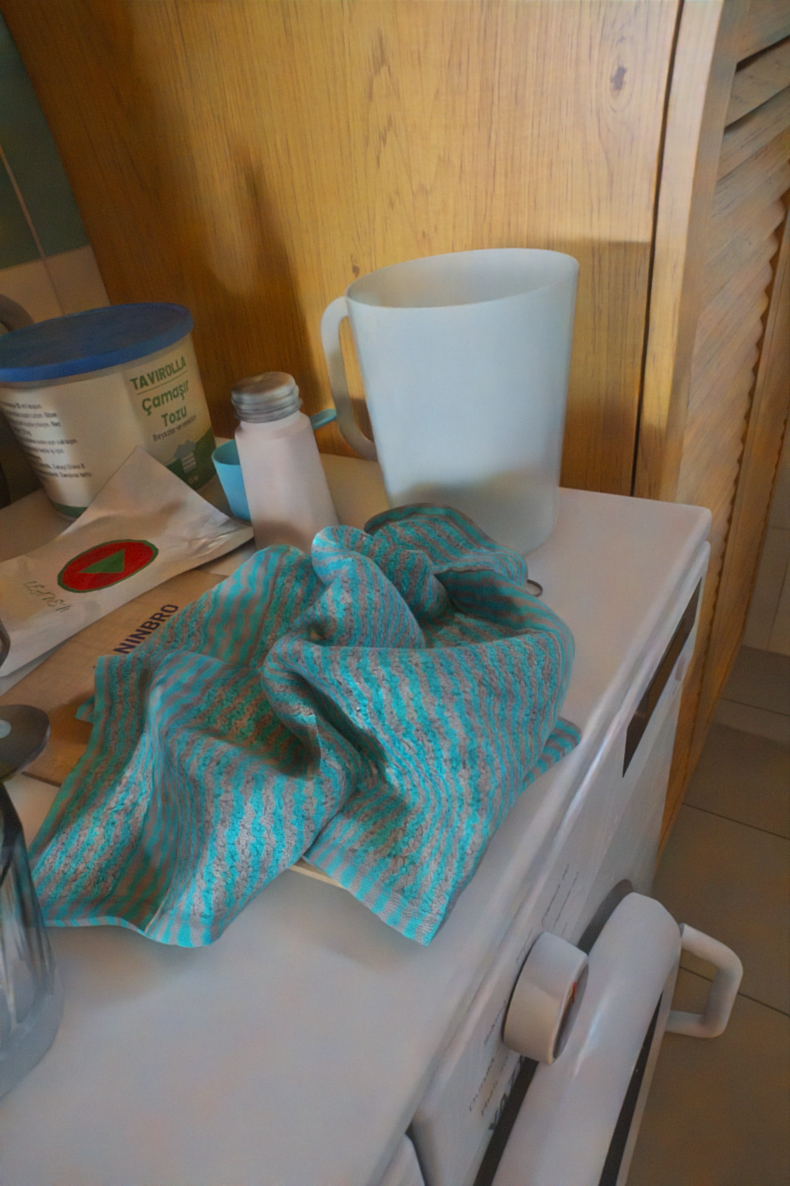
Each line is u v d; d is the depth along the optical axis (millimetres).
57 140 609
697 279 454
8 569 497
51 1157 216
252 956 256
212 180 552
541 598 403
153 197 590
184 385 524
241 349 634
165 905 267
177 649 371
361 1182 203
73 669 397
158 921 260
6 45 576
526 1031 284
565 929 356
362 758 293
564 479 540
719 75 384
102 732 342
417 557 350
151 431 512
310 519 449
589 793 330
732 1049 982
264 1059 229
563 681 311
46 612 453
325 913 266
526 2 392
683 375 484
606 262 441
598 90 395
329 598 305
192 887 254
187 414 533
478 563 362
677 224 411
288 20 460
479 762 257
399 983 242
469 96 429
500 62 412
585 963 302
